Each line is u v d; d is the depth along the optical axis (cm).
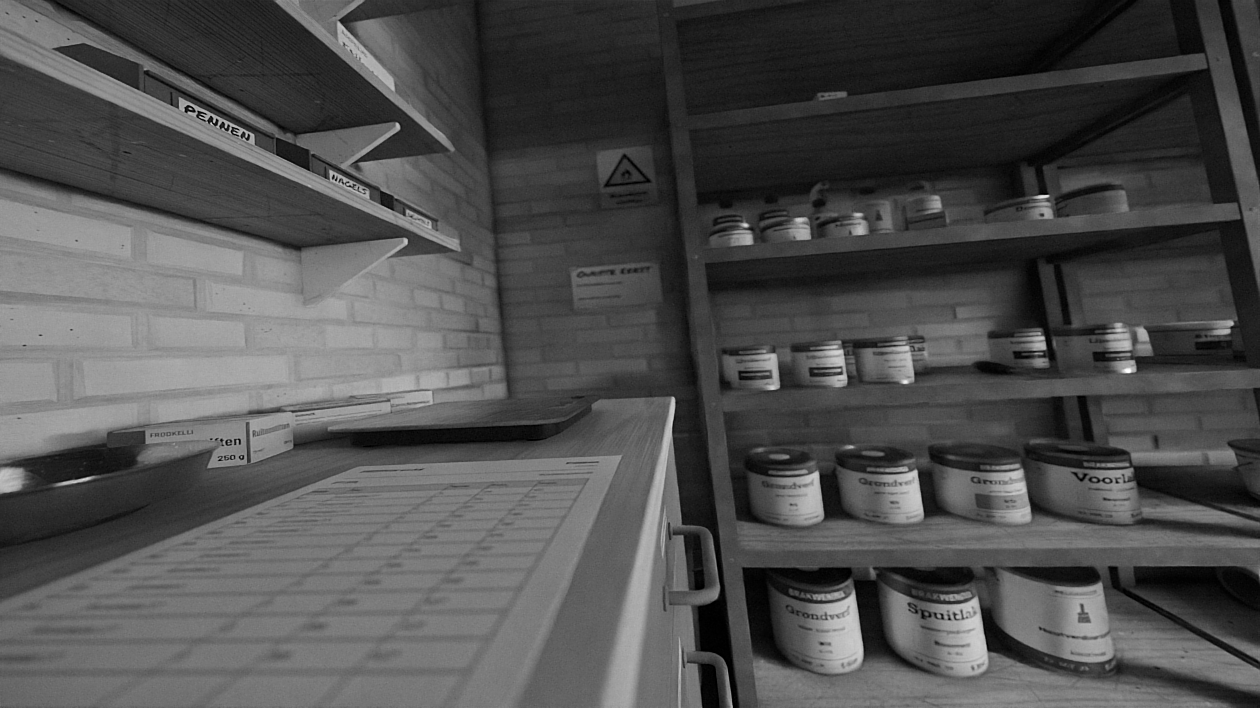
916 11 87.9
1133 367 75.4
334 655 11.2
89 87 26.8
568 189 131.2
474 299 115.9
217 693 10.1
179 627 12.8
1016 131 95.3
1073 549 69.9
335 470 31.9
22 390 35.2
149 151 34.1
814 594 82.7
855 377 97.1
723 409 77.9
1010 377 78.4
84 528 22.1
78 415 38.2
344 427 39.2
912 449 115.1
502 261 132.6
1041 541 72.7
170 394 45.4
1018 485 80.3
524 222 132.3
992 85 76.0
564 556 15.9
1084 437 108.6
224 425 35.7
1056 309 109.0
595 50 133.0
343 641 11.7
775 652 88.5
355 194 48.7
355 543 18.2
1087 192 84.3
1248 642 83.5
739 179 113.3
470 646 11.2
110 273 41.5
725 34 91.1
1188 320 109.3
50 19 39.4
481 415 41.8
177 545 19.2
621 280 127.2
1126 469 78.0
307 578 15.4
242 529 20.7
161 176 38.4
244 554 17.8
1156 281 110.8
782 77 107.1
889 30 92.9
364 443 39.7
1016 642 84.3
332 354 66.9
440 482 26.7
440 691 9.7
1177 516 78.9
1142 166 112.8
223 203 45.3
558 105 133.3
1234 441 88.5
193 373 47.6
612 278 127.6
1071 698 73.4
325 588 14.6
